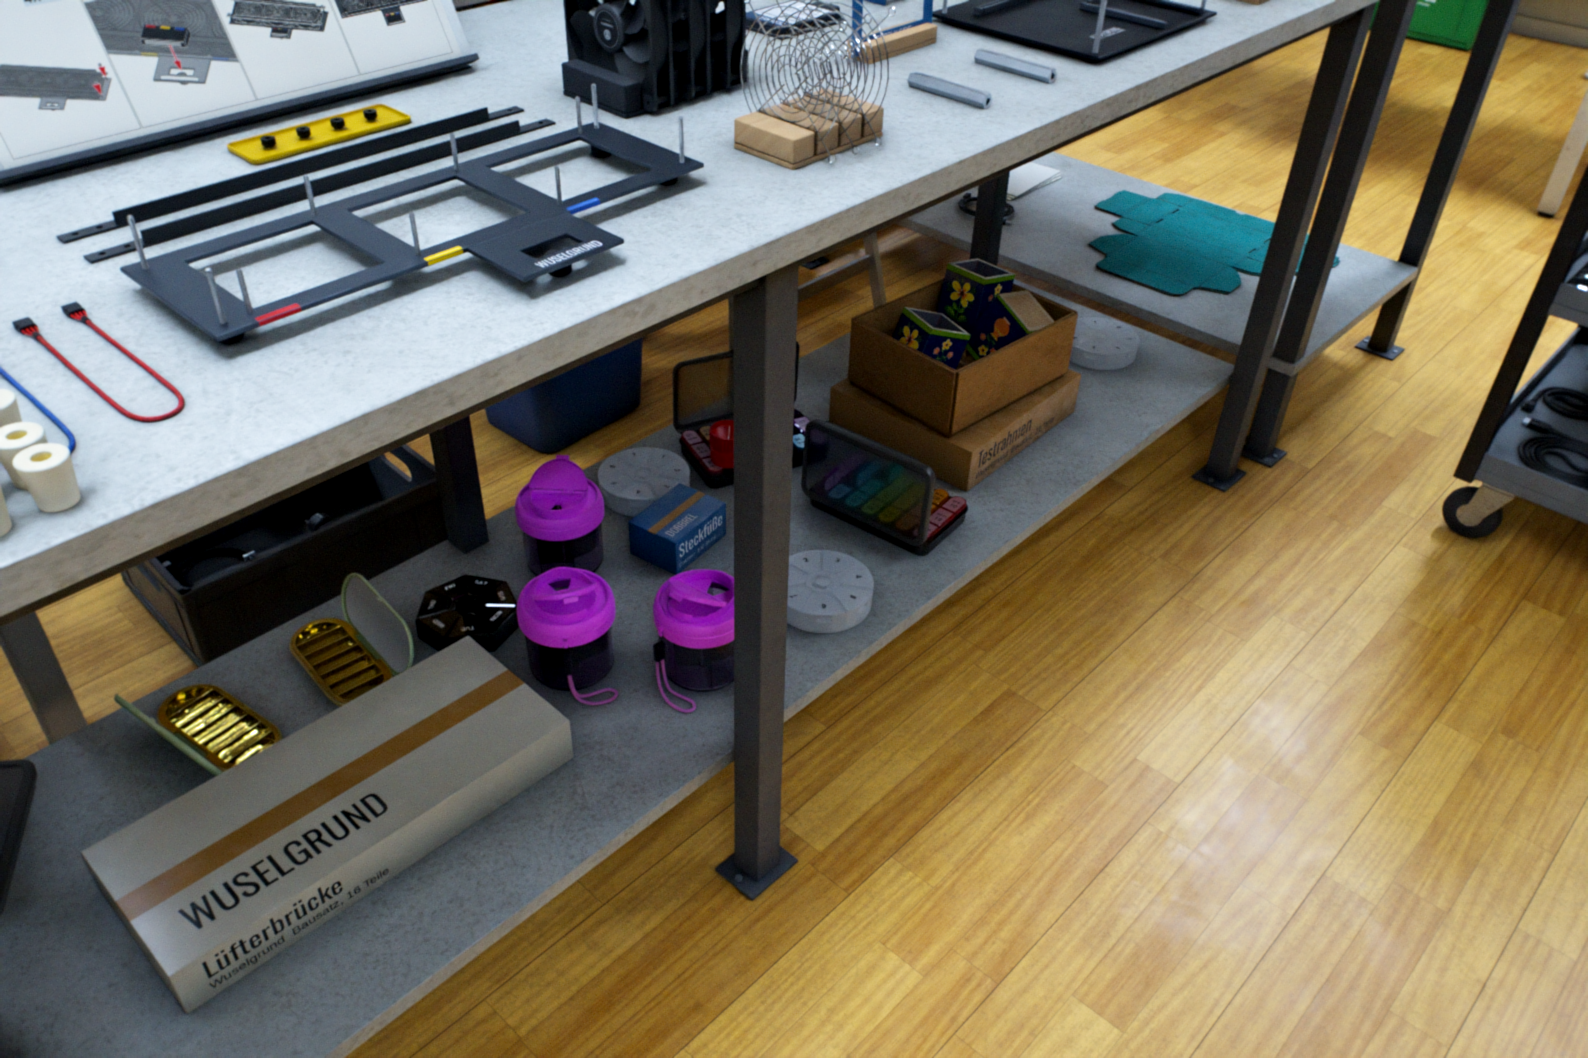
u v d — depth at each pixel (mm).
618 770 1357
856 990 1374
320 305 818
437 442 1555
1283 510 2109
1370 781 1633
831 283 2417
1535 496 1912
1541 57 4222
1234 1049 1329
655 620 1416
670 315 872
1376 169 3367
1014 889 1485
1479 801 1610
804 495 1770
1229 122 3636
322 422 707
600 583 1446
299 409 717
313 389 735
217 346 773
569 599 1365
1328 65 1742
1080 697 1744
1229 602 1914
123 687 1716
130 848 1187
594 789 1335
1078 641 1836
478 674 1384
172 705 1405
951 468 1783
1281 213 1881
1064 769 1637
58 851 1255
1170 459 2224
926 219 2545
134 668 1746
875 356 1804
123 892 1148
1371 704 1746
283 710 1416
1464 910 1476
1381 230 3045
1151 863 1520
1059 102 1172
